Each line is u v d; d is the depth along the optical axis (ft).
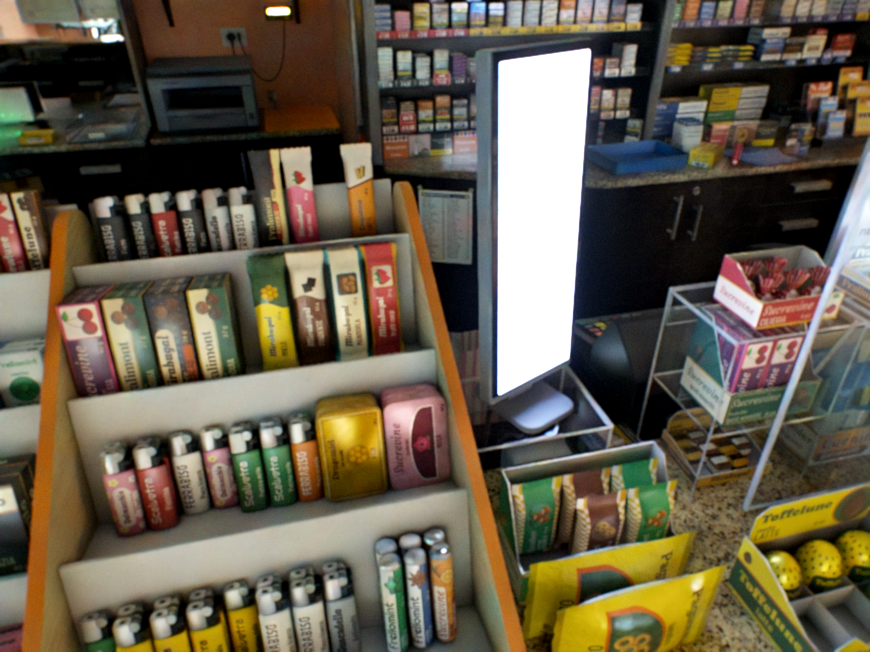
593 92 8.037
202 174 9.179
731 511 2.327
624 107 8.252
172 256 2.177
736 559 1.996
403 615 1.690
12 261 2.028
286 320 1.968
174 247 2.171
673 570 1.888
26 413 1.719
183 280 1.945
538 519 1.982
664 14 7.619
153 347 1.841
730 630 1.924
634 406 3.137
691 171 7.338
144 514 1.807
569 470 2.060
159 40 9.622
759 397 2.182
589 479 2.010
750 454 2.574
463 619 1.835
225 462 1.850
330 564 1.715
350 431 1.823
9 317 1.919
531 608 1.821
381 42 7.797
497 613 1.616
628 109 8.397
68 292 1.869
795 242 8.338
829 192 8.024
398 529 1.753
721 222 7.849
